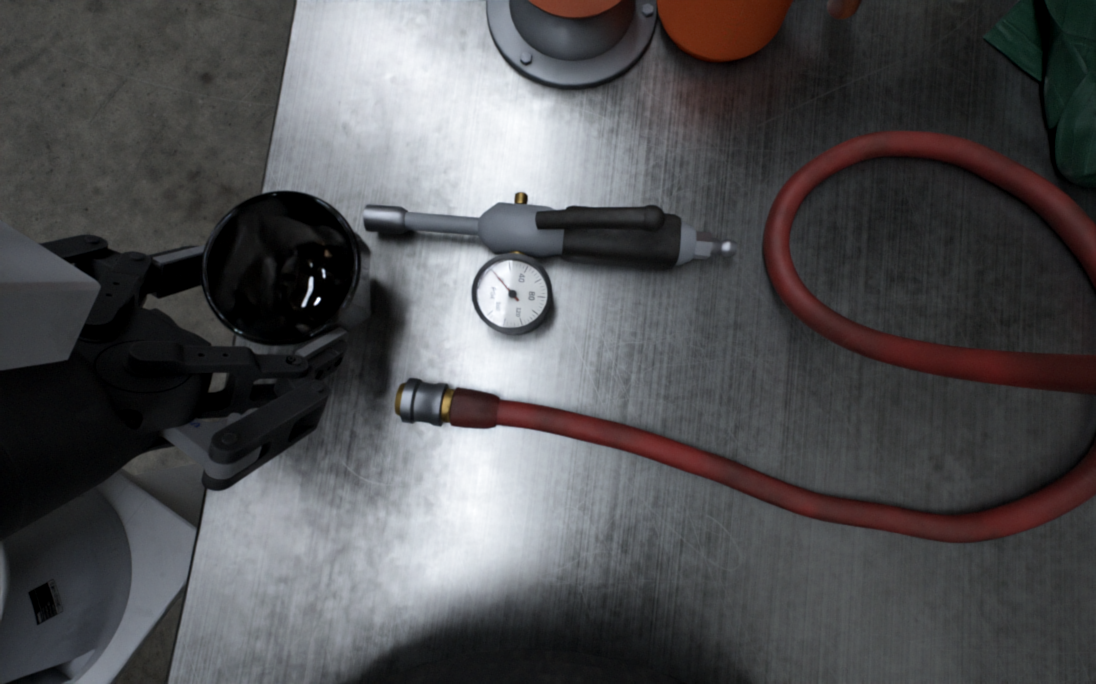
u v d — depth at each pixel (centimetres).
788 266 35.2
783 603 35.0
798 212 37.7
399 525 35.5
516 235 34.2
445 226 35.3
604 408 36.3
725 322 36.9
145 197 132.8
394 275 37.1
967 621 34.9
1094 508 35.7
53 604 40.5
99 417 18.7
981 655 34.7
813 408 36.3
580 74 38.0
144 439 20.7
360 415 36.1
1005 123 38.4
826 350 36.7
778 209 36.1
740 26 34.4
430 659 34.6
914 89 38.6
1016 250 37.4
